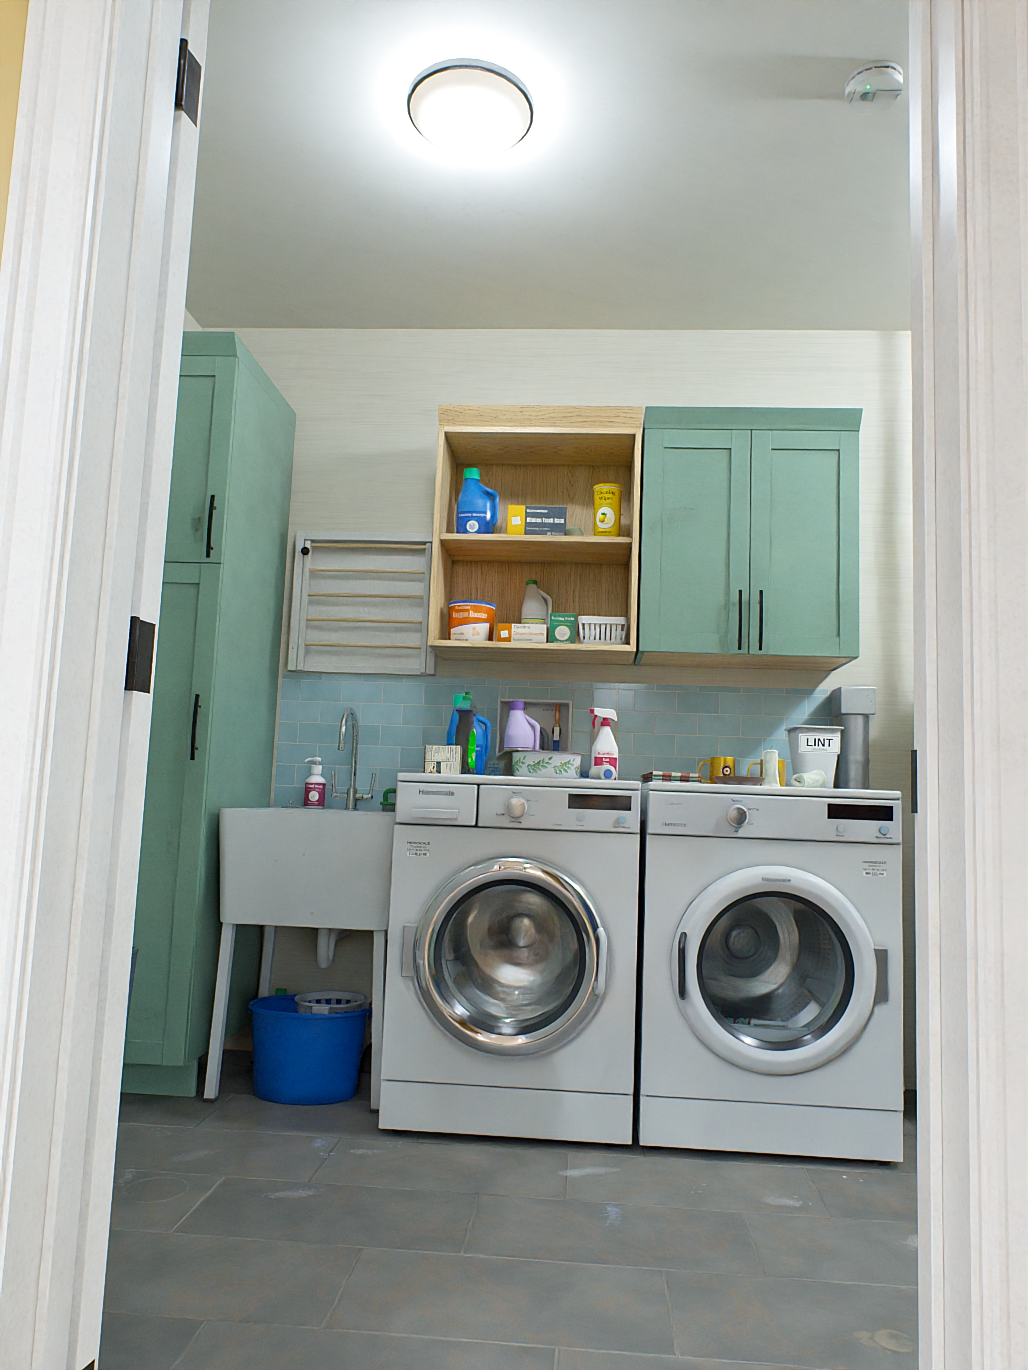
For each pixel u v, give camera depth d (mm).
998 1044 882
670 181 2748
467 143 2471
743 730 3415
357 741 3430
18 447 1015
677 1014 2576
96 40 1066
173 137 1244
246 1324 1662
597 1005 2565
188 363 3035
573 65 2328
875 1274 1930
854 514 3145
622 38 2240
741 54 2274
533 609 3382
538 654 3297
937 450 1026
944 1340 932
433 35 2253
